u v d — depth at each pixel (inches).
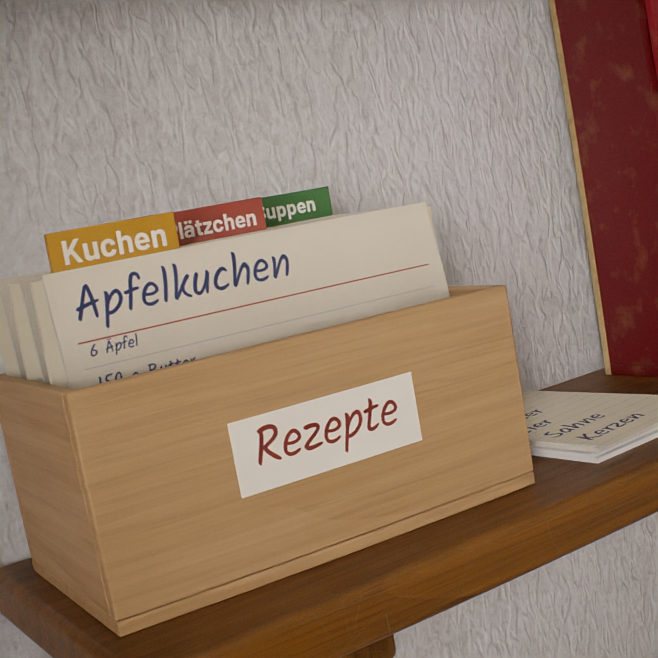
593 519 14.86
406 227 15.69
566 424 17.71
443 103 20.81
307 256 14.83
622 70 20.18
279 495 13.47
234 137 18.38
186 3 17.84
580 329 22.90
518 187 21.89
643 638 24.24
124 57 17.27
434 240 15.89
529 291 22.09
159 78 17.61
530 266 22.09
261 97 18.65
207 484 12.97
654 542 24.35
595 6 20.36
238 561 13.20
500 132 21.61
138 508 12.52
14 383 14.08
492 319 15.13
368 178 19.89
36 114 16.50
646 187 20.35
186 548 12.84
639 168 20.39
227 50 18.27
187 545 12.85
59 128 16.71
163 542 12.69
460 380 14.87
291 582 13.37
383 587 12.95
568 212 22.67
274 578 13.46
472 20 21.18
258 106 18.62
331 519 13.87
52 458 13.20
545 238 22.31
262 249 14.52
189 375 12.82
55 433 12.81
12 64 16.28
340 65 19.52
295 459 13.56
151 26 17.51
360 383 14.04
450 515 14.85
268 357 13.35
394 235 15.57
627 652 23.95
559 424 17.80
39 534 14.77
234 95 18.36
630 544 23.91
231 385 13.10
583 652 23.18
